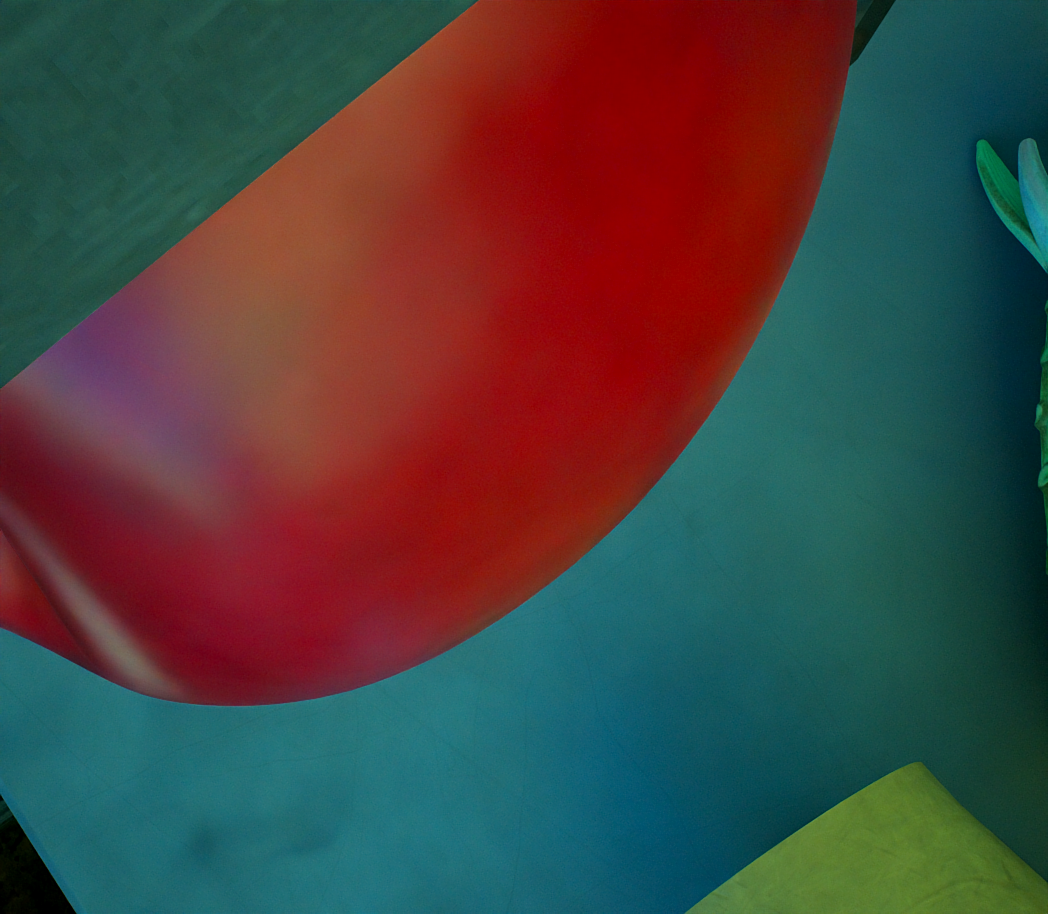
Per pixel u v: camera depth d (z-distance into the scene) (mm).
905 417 410
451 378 95
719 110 98
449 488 98
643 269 98
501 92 90
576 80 92
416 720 425
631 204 96
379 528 98
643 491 113
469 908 423
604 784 419
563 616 421
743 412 416
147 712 434
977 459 408
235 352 90
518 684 422
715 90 98
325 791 428
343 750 427
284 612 100
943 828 365
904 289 411
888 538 411
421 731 425
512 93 91
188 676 109
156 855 433
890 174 412
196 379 90
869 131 412
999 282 408
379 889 426
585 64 92
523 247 93
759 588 415
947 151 410
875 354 412
